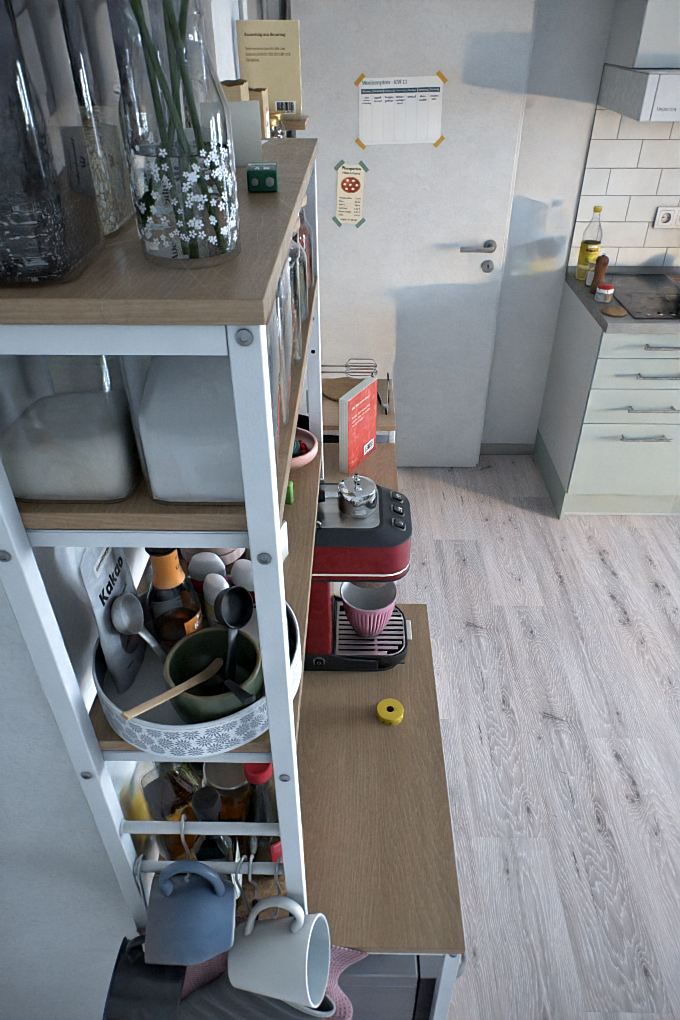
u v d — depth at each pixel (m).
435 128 2.502
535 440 3.413
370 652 1.173
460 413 3.175
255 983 0.743
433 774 1.025
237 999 0.856
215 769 0.881
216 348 0.395
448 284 2.831
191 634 0.651
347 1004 0.863
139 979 0.770
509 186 2.612
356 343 2.986
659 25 2.161
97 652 0.669
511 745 2.079
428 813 0.975
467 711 2.181
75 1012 1.106
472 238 2.724
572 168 2.703
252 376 0.404
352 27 2.332
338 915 0.864
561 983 1.568
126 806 0.863
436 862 0.918
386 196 2.640
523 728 2.129
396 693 1.147
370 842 0.941
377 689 1.154
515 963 1.602
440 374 3.064
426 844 0.938
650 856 1.804
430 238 2.727
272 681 0.560
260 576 0.494
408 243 2.739
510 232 2.846
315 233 0.907
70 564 0.688
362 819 0.968
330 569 1.046
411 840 0.943
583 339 2.701
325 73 2.410
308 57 2.384
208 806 0.749
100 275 0.409
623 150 2.655
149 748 0.617
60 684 0.566
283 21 1.523
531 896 1.723
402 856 0.925
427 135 2.515
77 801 0.753
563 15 2.420
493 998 1.545
